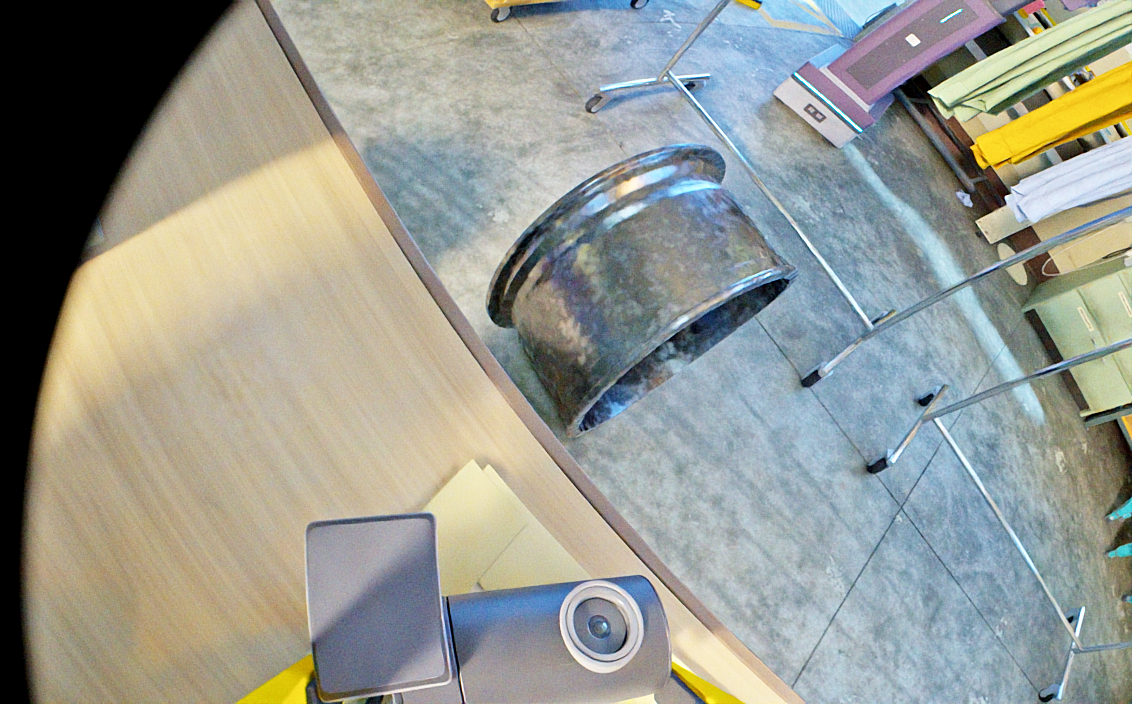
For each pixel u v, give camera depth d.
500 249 0.787
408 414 0.092
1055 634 2.345
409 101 0.515
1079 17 0.592
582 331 0.637
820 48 1.825
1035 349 2.797
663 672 0.117
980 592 1.950
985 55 1.708
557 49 0.805
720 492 1.212
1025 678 2.093
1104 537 3.021
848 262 1.705
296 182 0.051
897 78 1.414
